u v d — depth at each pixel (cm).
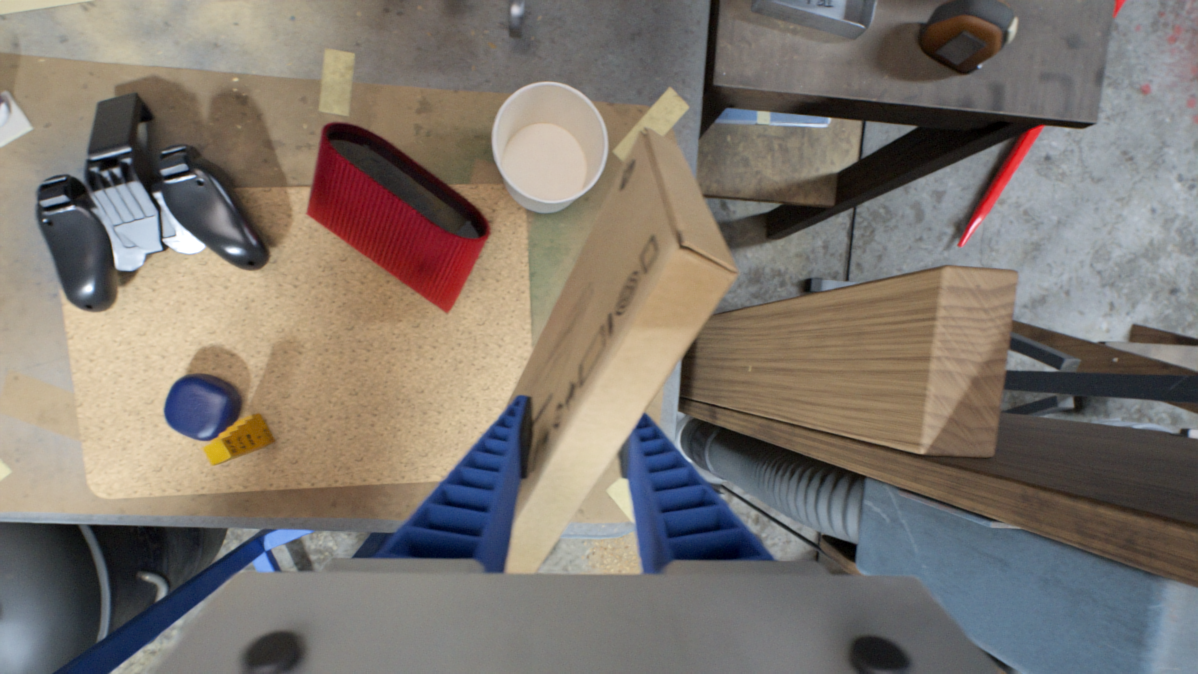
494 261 52.9
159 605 95.2
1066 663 22.1
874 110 74.7
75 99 48.9
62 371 51.3
